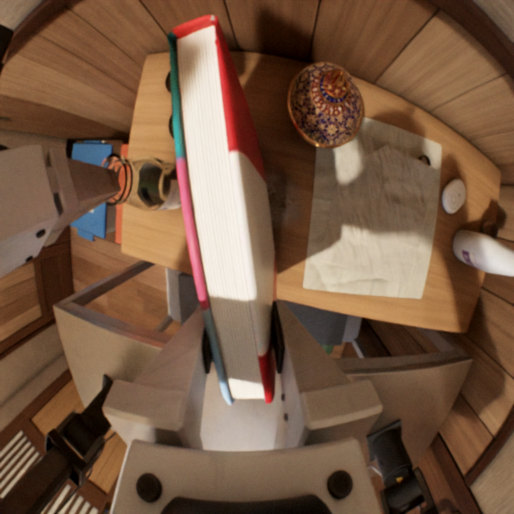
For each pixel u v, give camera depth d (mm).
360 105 175
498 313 237
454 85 143
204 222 81
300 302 295
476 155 217
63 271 1157
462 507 134
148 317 1231
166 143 271
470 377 274
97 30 164
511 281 213
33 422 550
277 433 317
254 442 328
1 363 539
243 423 319
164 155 274
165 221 293
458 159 226
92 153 613
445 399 278
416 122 228
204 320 87
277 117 251
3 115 314
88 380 359
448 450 255
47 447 163
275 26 182
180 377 63
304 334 88
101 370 342
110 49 216
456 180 225
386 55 167
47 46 145
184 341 79
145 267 717
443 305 272
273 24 179
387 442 272
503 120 121
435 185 240
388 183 248
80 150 615
